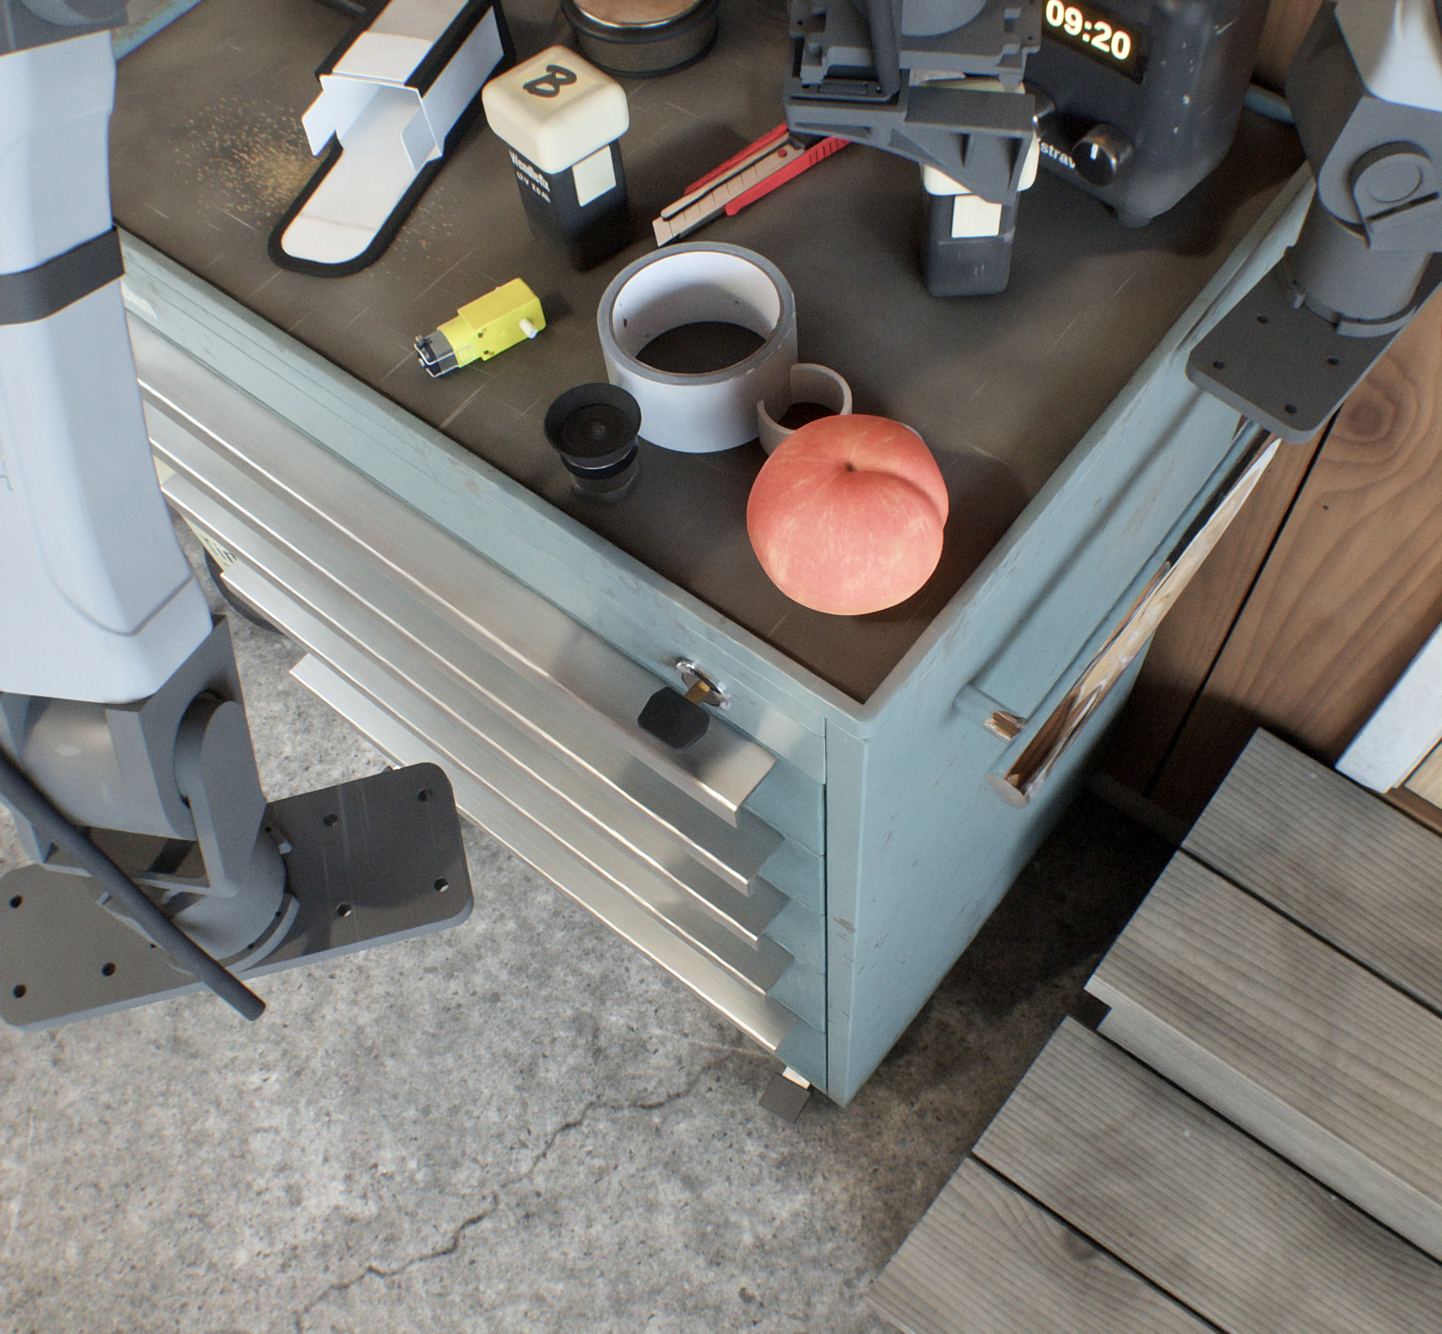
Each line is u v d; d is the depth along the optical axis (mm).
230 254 730
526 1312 1341
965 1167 1216
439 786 554
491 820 1200
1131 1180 1198
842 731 574
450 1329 1337
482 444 651
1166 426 727
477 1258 1371
